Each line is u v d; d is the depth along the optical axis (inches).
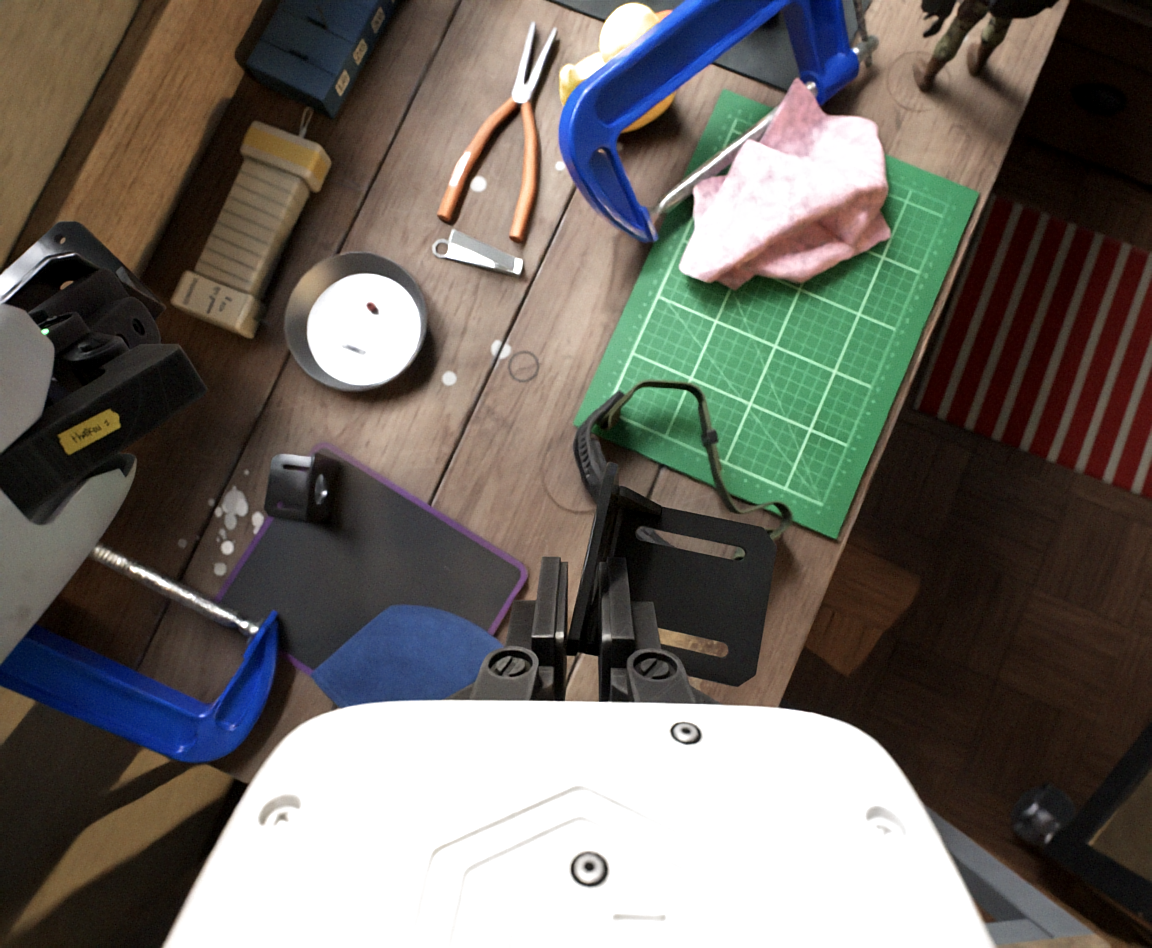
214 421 20.88
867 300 20.69
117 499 5.90
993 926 21.61
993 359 55.45
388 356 20.84
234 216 20.42
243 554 20.30
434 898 3.13
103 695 18.50
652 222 19.80
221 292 20.14
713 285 20.81
